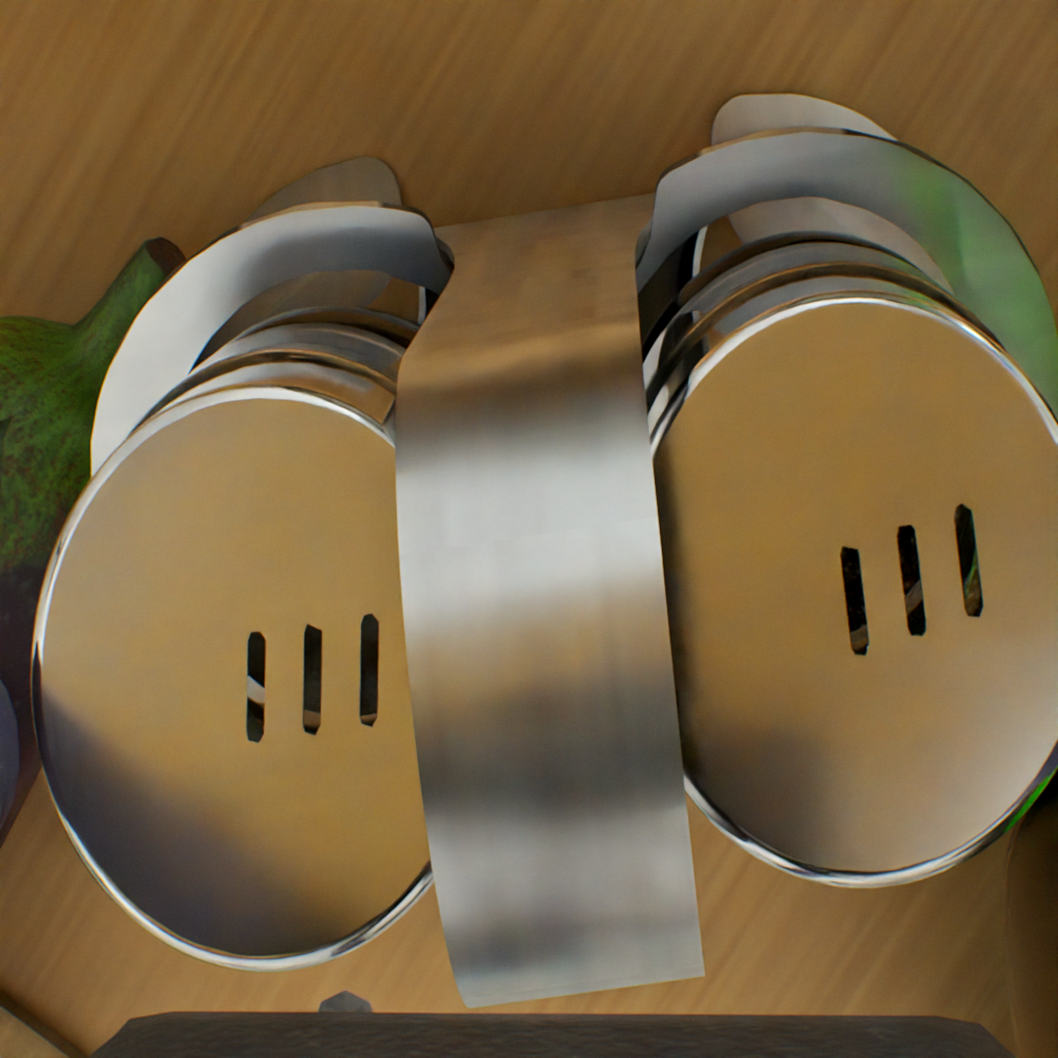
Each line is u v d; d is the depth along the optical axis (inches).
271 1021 2.91
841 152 9.31
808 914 11.95
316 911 7.24
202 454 7.31
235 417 7.31
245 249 9.47
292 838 7.25
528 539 6.20
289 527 7.28
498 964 6.48
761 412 7.20
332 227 9.43
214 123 11.43
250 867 7.26
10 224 11.54
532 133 11.38
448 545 6.22
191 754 7.28
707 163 9.32
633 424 6.32
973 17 11.21
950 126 11.29
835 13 11.23
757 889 11.94
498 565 6.19
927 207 9.44
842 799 7.15
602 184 11.40
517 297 7.84
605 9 11.27
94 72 11.41
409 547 6.23
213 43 11.36
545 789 6.17
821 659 7.16
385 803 7.23
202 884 7.27
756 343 7.21
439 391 6.53
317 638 9.47
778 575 7.18
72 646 7.32
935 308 7.17
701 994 12.04
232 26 11.35
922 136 11.31
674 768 6.15
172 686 7.29
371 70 11.36
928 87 11.27
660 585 6.13
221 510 7.30
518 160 11.40
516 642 6.14
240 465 7.30
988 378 7.13
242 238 9.44
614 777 6.16
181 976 12.13
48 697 7.32
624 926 6.39
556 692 6.13
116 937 12.11
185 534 7.30
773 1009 12.04
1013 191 11.33
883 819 7.13
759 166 9.33
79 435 10.17
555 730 6.14
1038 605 7.10
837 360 7.18
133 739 7.29
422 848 7.22
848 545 7.16
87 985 12.16
